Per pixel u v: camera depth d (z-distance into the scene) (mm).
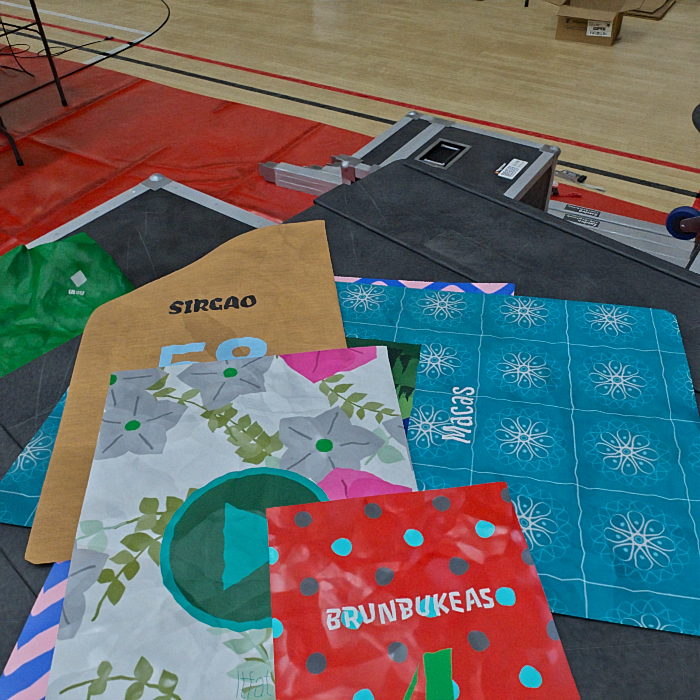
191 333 512
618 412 448
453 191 662
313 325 514
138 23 4979
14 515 396
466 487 404
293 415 448
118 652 336
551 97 3854
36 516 393
